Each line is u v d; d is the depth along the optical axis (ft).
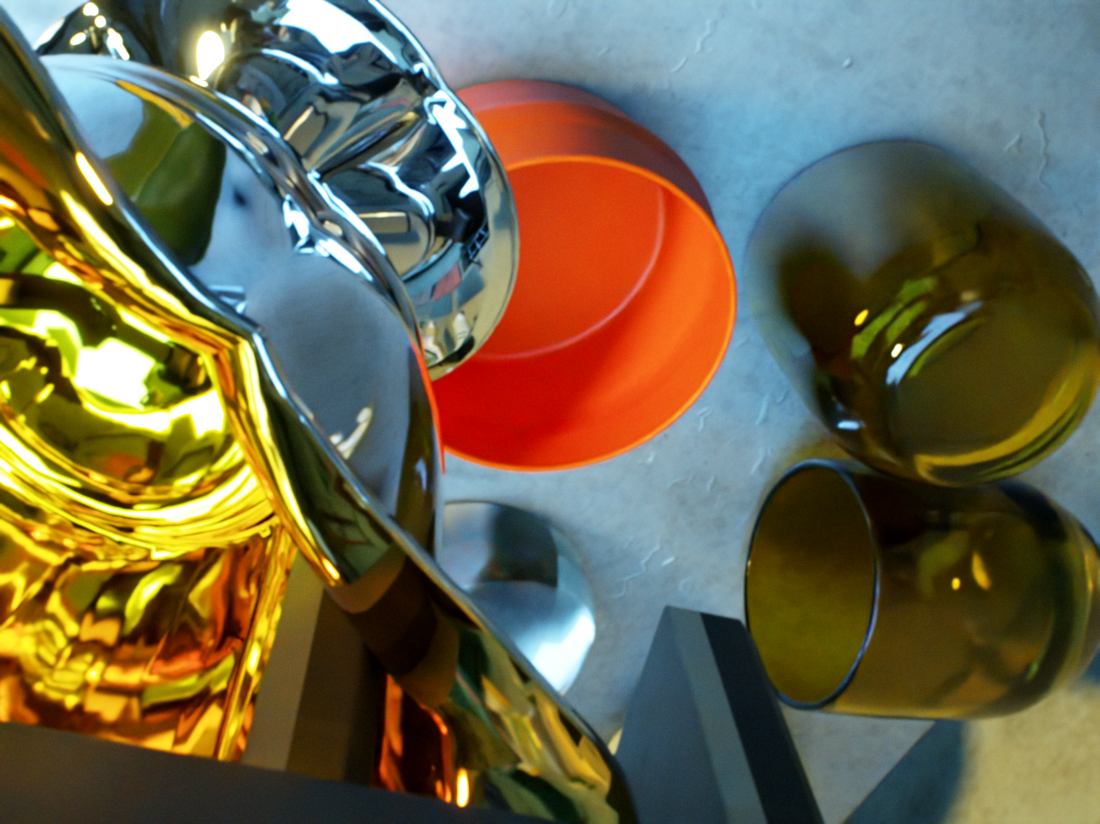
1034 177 1.635
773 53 1.520
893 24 1.527
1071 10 1.552
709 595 1.828
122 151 0.550
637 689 0.553
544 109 1.379
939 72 1.560
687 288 1.543
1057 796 1.889
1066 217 1.665
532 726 0.422
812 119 1.560
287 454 0.386
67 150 0.374
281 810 0.312
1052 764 1.915
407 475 0.542
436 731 0.455
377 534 0.380
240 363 0.386
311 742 0.402
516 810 0.457
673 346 1.543
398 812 0.319
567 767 0.436
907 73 1.554
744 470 1.751
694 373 1.471
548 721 0.419
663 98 1.523
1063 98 1.597
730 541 1.795
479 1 1.446
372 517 0.377
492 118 1.372
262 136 0.634
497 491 1.708
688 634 0.518
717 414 1.709
